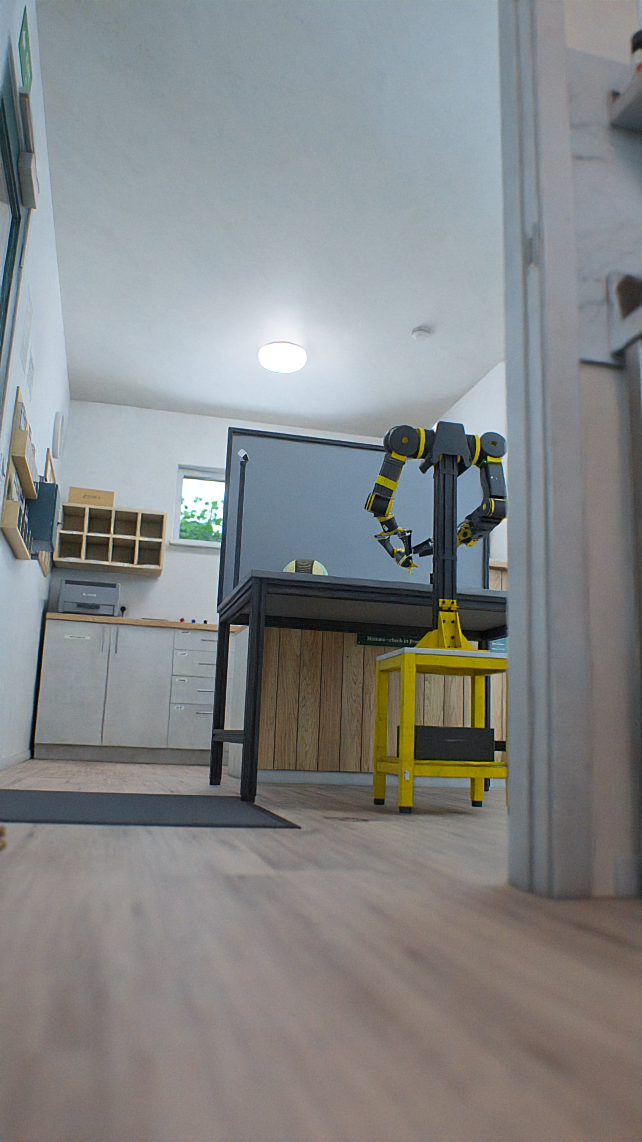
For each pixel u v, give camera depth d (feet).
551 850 3.714
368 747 12.242
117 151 10.772
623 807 3.842
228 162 10.930
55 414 15.850
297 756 11.957
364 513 12.323
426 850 5.177
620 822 3.824
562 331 4.195
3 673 11.443
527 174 4.481
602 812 3.811
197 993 2.135
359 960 2.527
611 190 4.466
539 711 3.895
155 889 3.535
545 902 3.566
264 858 4.580
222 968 2.379
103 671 16.836
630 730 3.923
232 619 10.992
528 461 4.209
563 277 4.260
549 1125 1.438
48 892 3.350
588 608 3.985
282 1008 2.044
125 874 3.868
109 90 9.699
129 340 16.155
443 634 8.322
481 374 17.051
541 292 4.255
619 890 3.721
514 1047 1.823
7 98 7.587
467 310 14.525
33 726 16.976
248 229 12.416
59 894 3.322
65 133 10.451
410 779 7.665
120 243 12.885
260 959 2.494
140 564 18.846
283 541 11.940
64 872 3.835
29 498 11.998
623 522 4.124
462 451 8.820
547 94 4.469
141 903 3.232
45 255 11.806
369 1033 1.889
